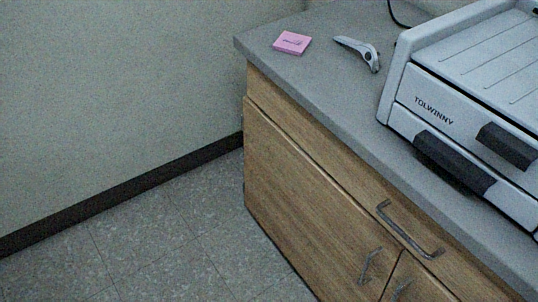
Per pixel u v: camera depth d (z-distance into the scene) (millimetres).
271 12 1543
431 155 730
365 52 976
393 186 817
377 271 979
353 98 914
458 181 755
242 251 1529
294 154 1090
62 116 1302
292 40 1054
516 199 658
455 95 678
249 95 1185
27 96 1203
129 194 1664
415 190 742
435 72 707
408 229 832
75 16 1150
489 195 697
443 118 714
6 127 1220
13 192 1360
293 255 1363
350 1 1228
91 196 1561
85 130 1379
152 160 1632
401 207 823
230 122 1766
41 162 1355
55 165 1392
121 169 1568
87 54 1232
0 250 1460
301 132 1025
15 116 1217
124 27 1248
